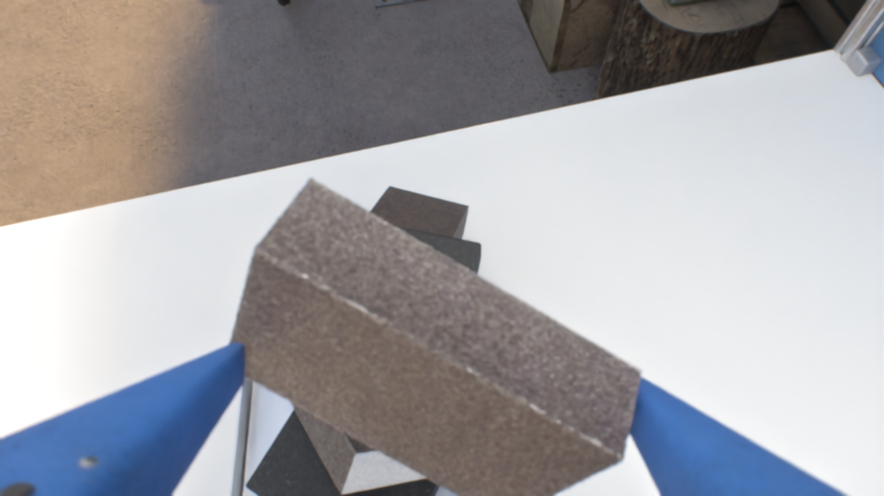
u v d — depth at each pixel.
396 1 1.998
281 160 1.702
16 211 1.608
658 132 0.594
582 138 0.588
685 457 0.138
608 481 0.442
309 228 0.158
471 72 1.869
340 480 0.333
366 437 0.200
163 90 1.811
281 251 0.152
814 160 0.582
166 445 0.130
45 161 1.684
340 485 0.333
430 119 1.781
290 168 0.565
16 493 0.100
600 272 0.521
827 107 0.613
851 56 0.632
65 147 1.707
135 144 1.717
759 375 0.482
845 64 0.641
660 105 0.610
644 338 0.494
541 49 1.898
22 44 1.886
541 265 0.523
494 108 1.805
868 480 0.446
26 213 1.606
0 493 0.099
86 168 1.676
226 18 1.956
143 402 0.137
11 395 0.463
